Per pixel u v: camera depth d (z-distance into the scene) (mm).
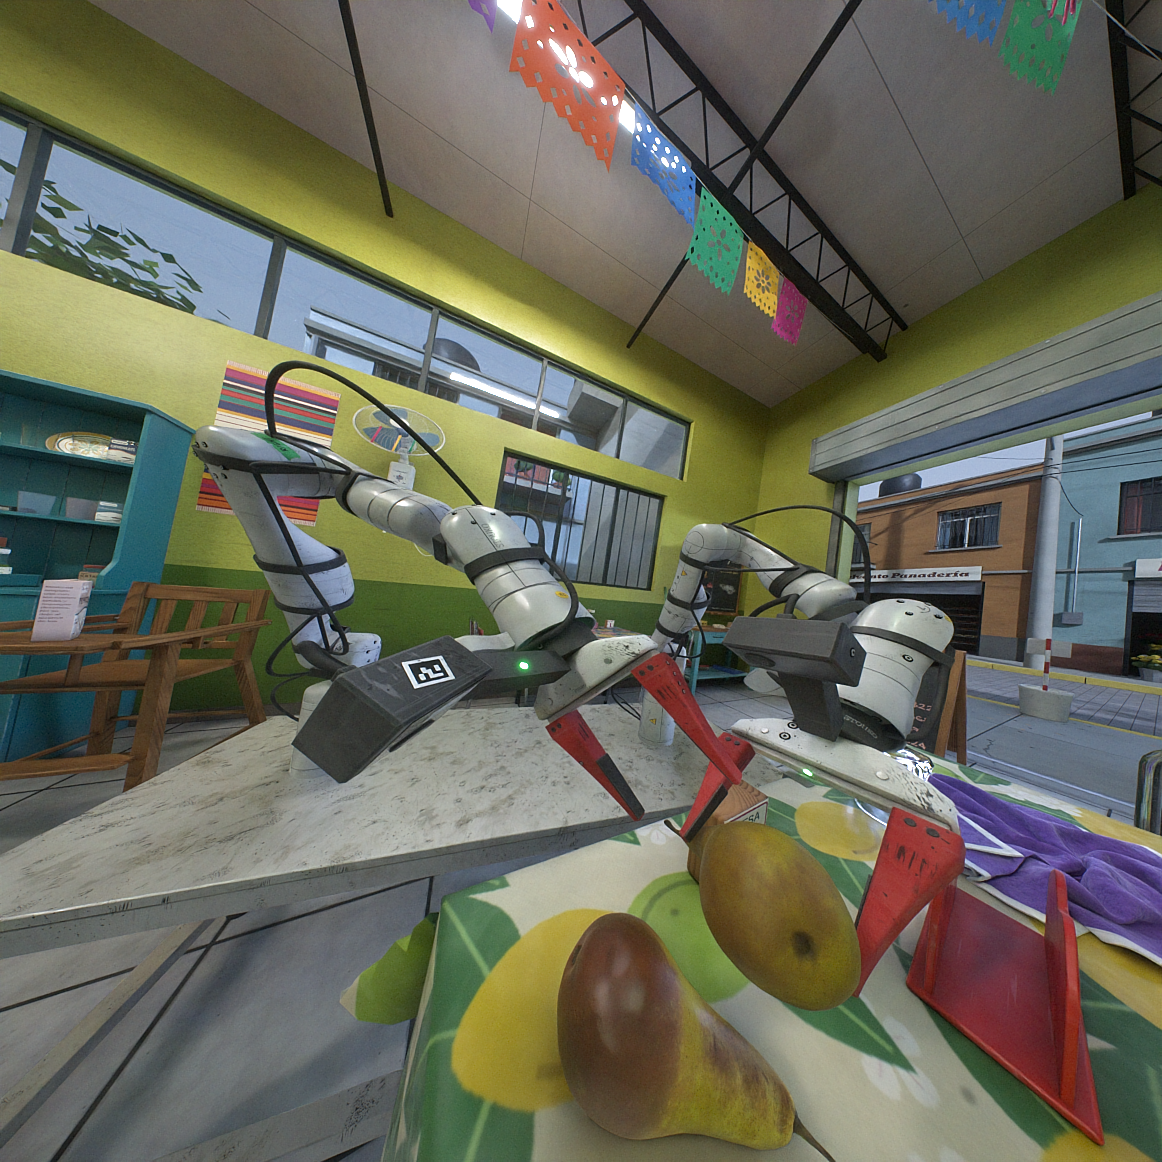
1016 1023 169
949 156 1465
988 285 1954
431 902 712
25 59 1182
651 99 1298
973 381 1674
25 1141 384
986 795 372
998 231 1725
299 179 1553
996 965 198
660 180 951
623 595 2548
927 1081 148
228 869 334
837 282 2057
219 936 613
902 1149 128
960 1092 145
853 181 1576
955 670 1506
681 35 1211
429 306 1885
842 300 2171
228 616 1170
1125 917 231
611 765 201
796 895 111
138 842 357
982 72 1237
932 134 1404
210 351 1429
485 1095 133
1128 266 1511
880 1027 166
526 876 237
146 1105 416
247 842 369
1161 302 1220
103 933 293
